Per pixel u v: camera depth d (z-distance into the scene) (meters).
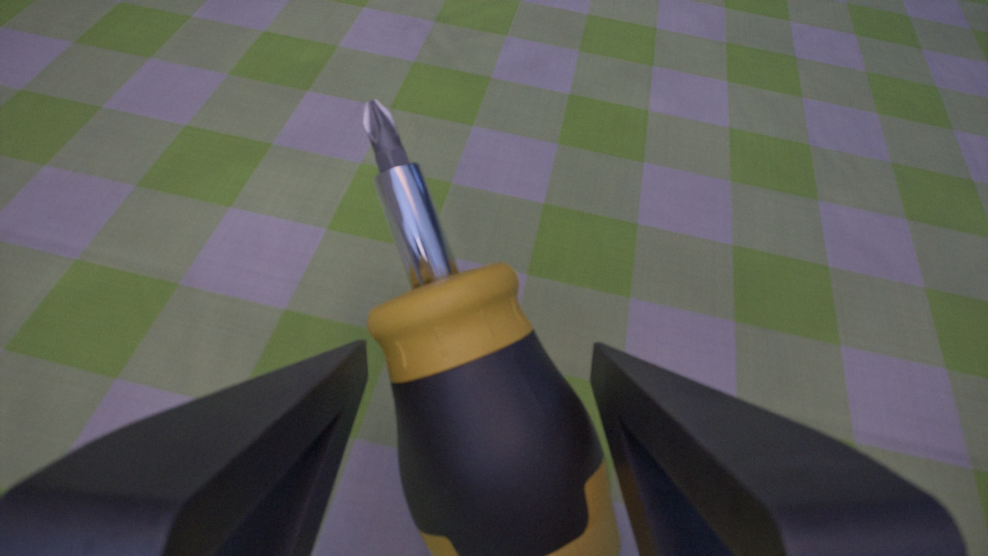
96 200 0.231
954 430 0.205
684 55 0.326
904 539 0.069
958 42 0.363
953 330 0.231
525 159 0.266
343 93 0.282
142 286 0.210
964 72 0.343
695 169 0.272
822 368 0.215
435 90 0.289
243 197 0.239
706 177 0.270
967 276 0.248
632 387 0.117
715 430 0.093
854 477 0.078
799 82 0.321
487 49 0.313
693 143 0.283
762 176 0.274
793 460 0.083
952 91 0.330
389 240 0.232
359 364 0.138
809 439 0.089
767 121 0.298
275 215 0.235
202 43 0.295
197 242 0.224
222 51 0.293
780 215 0.260
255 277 0.217
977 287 0.245
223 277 0.216
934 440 0.202
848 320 0.229
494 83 0.296
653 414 0.107
